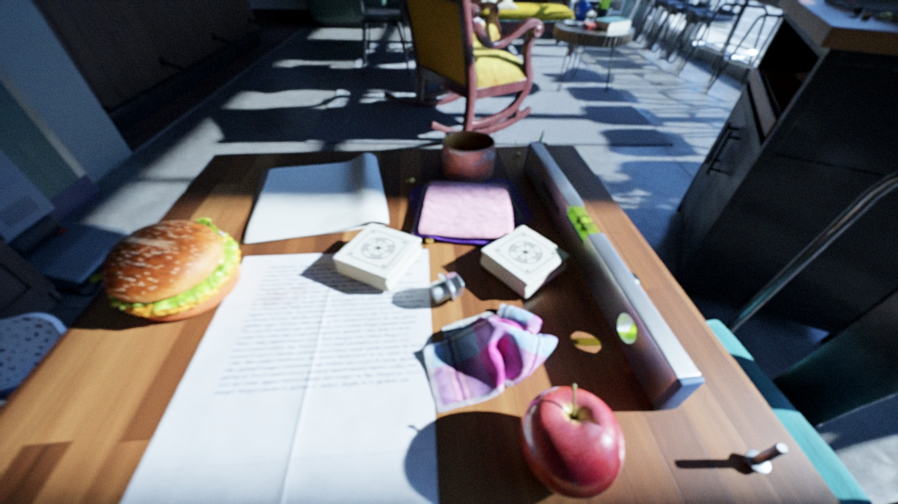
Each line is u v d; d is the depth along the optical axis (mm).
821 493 277
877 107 852
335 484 275
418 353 360
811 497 274
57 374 337
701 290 1356
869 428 1055
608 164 2213
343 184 583
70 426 303
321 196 556
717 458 294
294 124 2565
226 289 398
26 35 1645
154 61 2663
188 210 531
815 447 507
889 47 766
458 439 301
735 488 278
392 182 598
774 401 544
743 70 3505
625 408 323
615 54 4172
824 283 1144
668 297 422
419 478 279
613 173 2132
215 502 265
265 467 282
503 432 306
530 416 262
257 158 650
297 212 525
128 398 322
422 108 2801
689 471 286
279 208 530
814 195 1015
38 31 1694
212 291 380
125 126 2428
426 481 277
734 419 317
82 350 356
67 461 284
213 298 387
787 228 1097
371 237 445
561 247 484
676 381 290
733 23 3362
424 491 272
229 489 271
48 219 1427
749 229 1149
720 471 287
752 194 1085
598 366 353
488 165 579
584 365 354
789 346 1260
